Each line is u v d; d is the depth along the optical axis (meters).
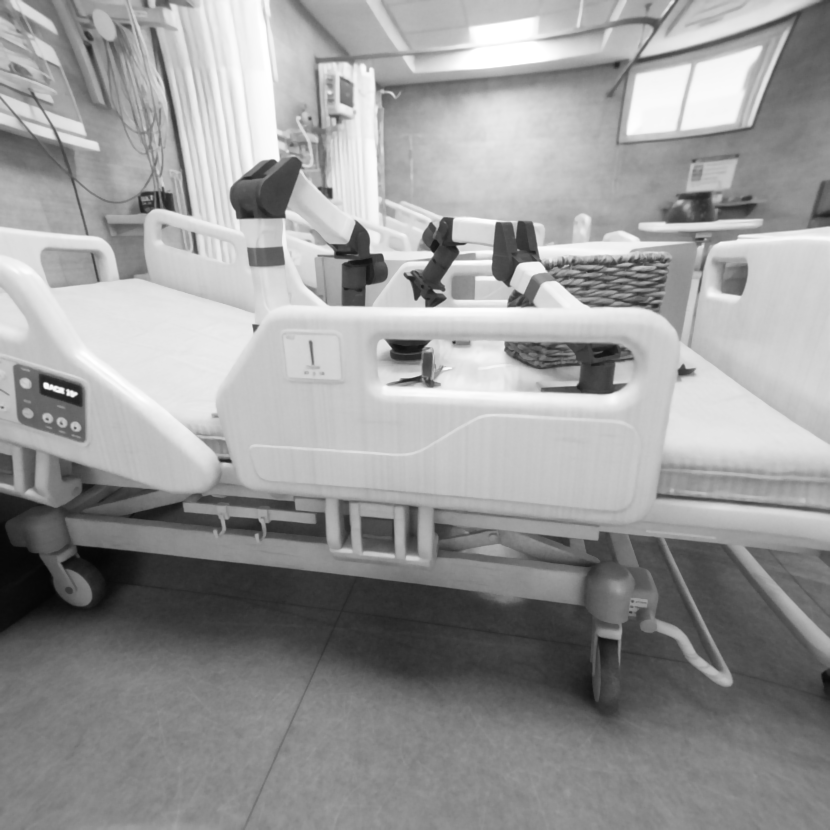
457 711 1.064
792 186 5.299
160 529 1.257
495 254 1.118
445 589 1.410
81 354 0.871
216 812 0.915
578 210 5.721
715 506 0.794
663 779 0.954
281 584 1.446
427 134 5.771
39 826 0.953
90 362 0.871
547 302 1.038
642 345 0.667
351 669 1.168
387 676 1.148
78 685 1.166
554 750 0.988
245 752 0.998
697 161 5.353
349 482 0.832
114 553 1.608
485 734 1.017
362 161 4.085
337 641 1.246
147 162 2.228
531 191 5.752
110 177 2.038
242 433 0.844
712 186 5.400
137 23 1.702
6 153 1.689
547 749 0.990
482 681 1.131
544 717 1.049
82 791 0.979
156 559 1.572
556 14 4.424
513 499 0.780
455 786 0.930
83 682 1.171
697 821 0.911
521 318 0.687
